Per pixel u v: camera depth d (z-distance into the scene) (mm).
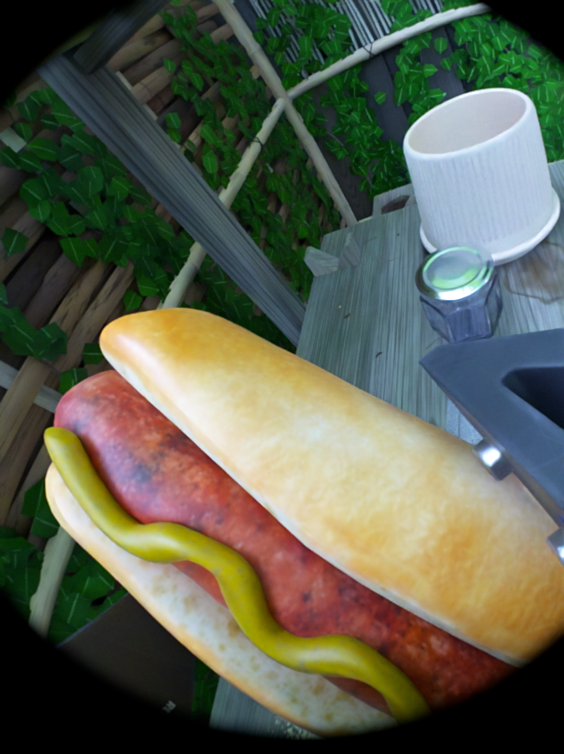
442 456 52
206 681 490
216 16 805
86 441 53
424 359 54
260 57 909
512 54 765
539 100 841
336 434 51
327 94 994
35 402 393
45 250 427
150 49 609
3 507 338
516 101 309
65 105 429
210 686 496
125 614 60
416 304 418
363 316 454
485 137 381
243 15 836
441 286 311
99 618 55
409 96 934
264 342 68
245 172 772
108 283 492
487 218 332
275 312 573
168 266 588
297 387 56
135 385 54
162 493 51
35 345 377
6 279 391
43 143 400
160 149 378
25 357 402
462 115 368
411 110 983
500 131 363
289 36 879
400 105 977
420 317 404
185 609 52
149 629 61
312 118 1045
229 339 61
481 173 299
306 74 960
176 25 630
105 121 336
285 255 885
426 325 393
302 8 786
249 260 497
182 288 573
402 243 493
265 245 852
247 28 855
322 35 841
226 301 677
